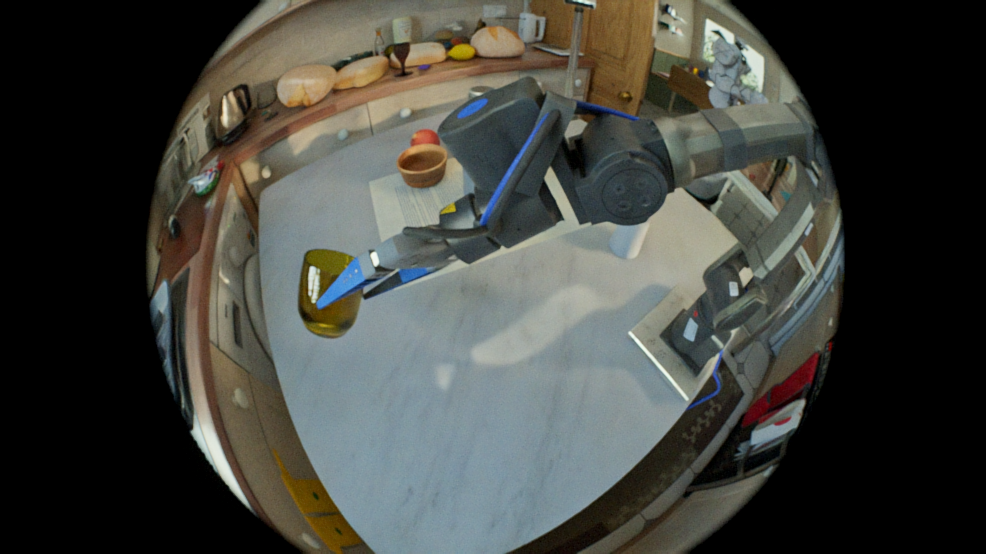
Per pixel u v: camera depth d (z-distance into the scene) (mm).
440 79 888
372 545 205
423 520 254
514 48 962
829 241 420
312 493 353
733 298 279
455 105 1020
